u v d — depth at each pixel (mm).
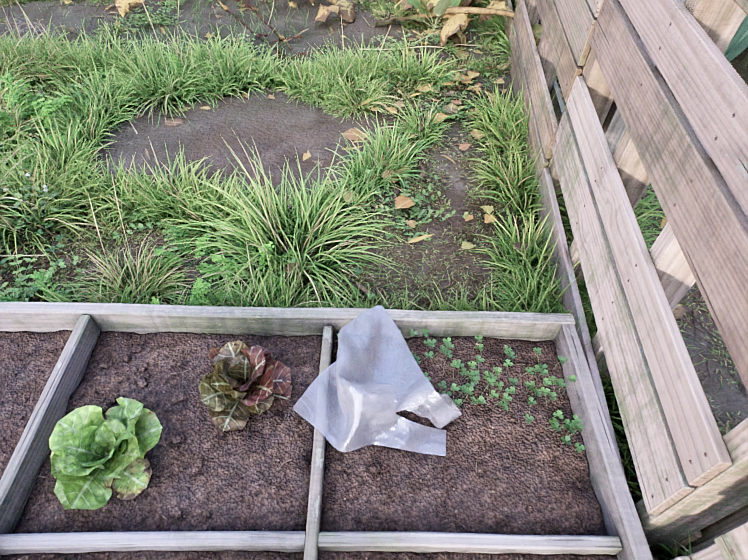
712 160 814
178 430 1046
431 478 1003
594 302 1168
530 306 1382
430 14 2594
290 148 1921
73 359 1087
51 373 1120
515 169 1807
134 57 2223
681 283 984
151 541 876
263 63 2321
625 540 893
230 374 1056
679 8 927
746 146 711
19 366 1135
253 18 2657
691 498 811
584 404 1056
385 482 993
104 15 2601
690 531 923
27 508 948
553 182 1654
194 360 1157
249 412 1044
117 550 893
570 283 1325
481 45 2528
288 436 1039
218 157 1868
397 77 2239
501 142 1912
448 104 2169
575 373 1101
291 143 1943
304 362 1163
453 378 1134
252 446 1013
